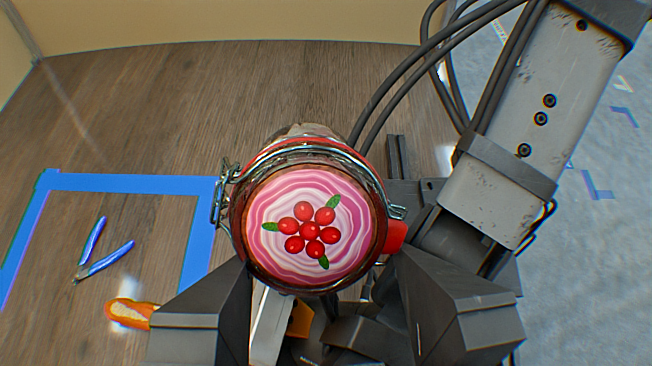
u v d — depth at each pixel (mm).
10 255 498
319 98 702
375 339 193
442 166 610
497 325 114
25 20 727
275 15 766
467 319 117
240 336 151
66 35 779
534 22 164
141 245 521
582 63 167
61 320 444
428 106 694
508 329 113
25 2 687
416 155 623
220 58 780
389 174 585
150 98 708
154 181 588
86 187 580
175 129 656
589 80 166
